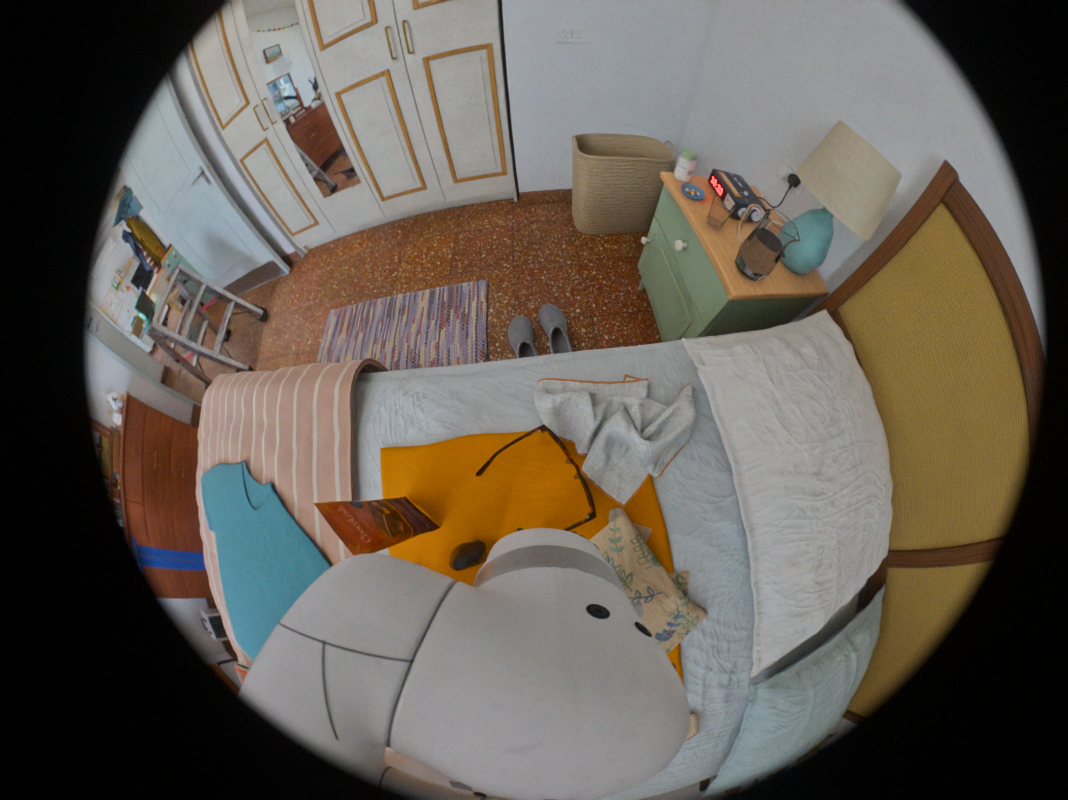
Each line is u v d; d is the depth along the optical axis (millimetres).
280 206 913
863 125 232
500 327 1074
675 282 753
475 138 1019
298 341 1024
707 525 338
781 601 185
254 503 257
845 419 262
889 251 276
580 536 149
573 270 1207
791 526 230
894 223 264
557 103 911
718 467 380
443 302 1112
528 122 983
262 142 532
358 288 1166
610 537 322
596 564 96
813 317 428
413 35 487
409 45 523
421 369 471
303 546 248
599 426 397
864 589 212
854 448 236
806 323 423
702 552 317
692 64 705
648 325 1091
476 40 591
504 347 1036
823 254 430
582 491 365
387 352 1007
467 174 1196
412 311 1093
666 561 312
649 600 272
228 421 326
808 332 379
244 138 436
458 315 1088
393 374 463
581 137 1035
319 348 1011
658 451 354
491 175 1225
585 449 381
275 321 1078
